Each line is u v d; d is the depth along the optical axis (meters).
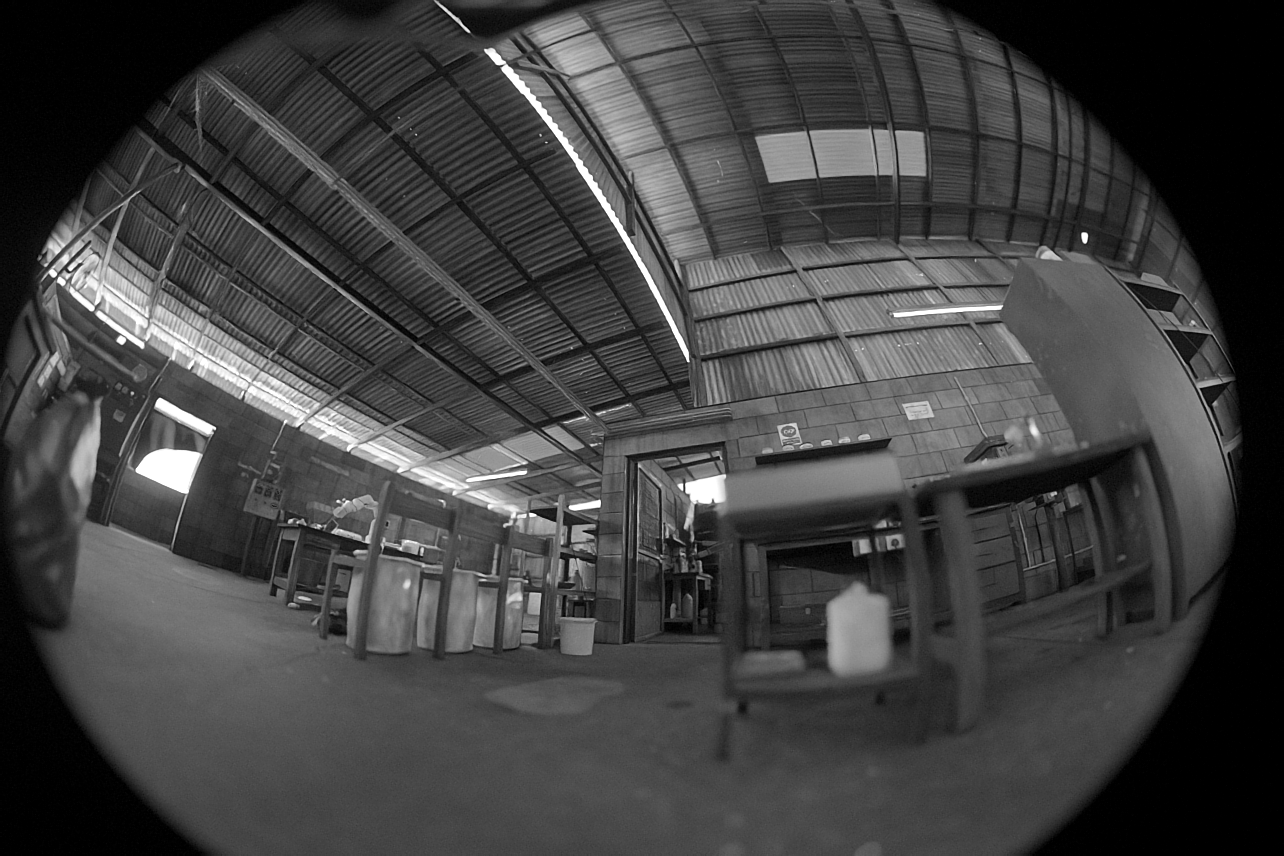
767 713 0.861
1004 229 2.527
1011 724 0.268
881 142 2.212
